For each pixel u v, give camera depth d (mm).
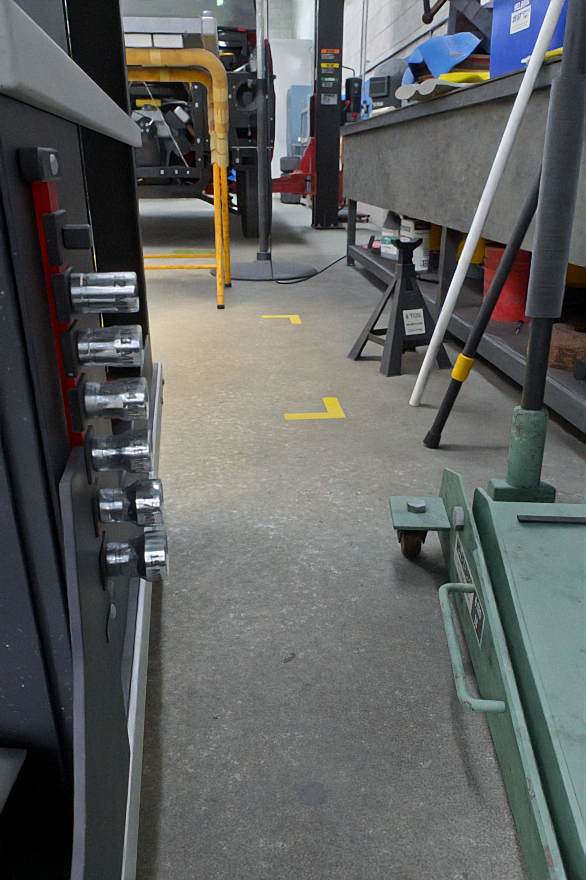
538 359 986
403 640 909
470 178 1935
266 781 701
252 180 4942
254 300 3164
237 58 4972
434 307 2451
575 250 1361
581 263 1339
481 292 2657
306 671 853
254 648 894
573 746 600
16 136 238
